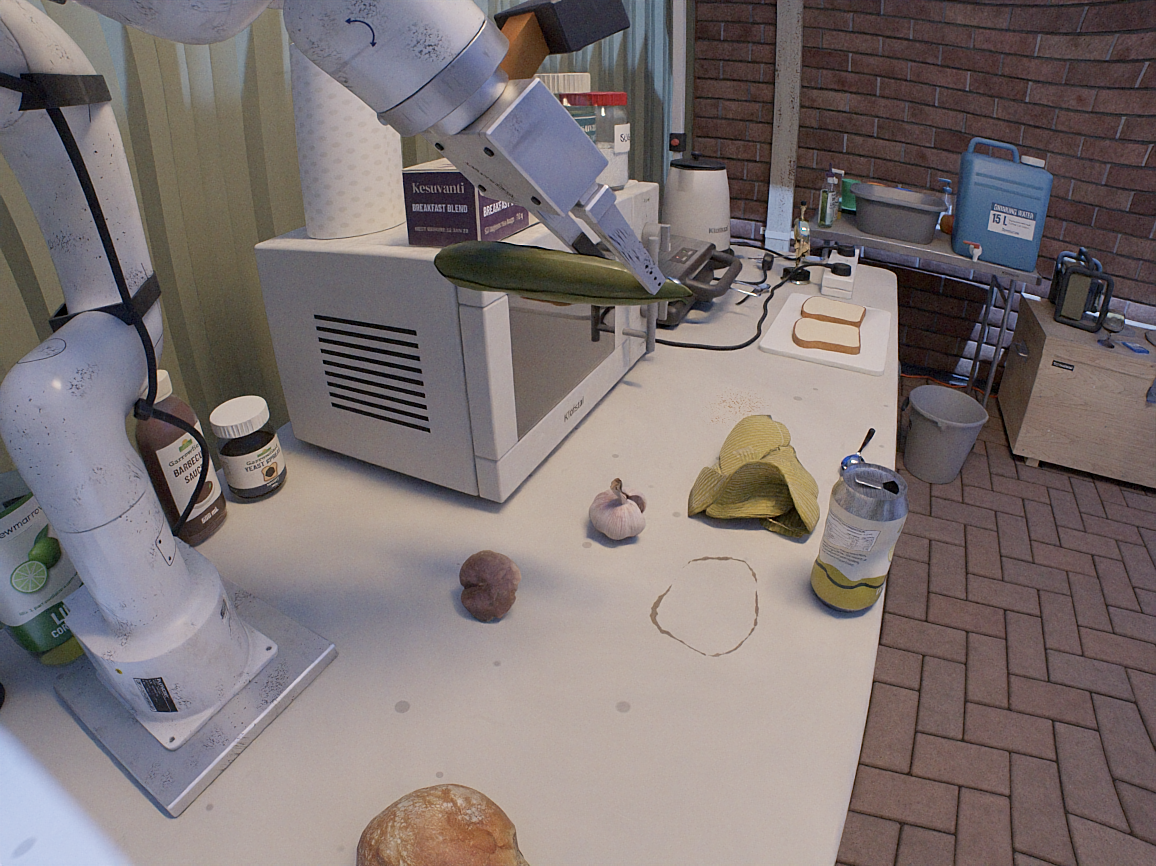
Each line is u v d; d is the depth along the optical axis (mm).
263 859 328
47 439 288
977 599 1485
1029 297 2105
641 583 566
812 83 2250
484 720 442
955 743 1128
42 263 561
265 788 375
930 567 1607
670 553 600
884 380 911
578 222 660
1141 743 1060
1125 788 984
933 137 2144
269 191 853
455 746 421
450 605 542
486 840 313
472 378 580
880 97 2165
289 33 248
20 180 326
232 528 624
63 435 294
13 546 384
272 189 857
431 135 344
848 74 2168
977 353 2292
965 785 1040
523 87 293
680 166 1307
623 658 493
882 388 888
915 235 1835
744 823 366
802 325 1030
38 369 285
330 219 603
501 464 624
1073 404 1819
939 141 2136
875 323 1084
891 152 2251
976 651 1336
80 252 353
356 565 583
